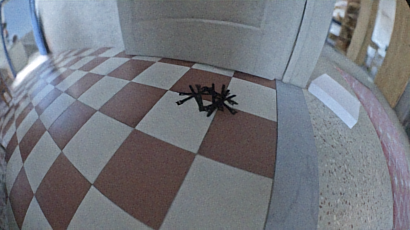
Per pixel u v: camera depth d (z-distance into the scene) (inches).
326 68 35.22
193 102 18.76
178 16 20.92
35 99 19.53
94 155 12.57
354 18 53.94
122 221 8.69
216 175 12.20
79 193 9.43
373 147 13.35
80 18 31.75
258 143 14.66
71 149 12.58
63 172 10.42
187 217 9.60
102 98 19.06
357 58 65.67
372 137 15.01
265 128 16.13
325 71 32.83
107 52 33.97
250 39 19.83
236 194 11.00
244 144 14.55
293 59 20.21
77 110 17.12
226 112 17.70
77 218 7.69
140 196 10.43
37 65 43.25
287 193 10.75
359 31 50.73
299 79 22.49
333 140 14.87
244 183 11.68
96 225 7.85
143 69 25.06
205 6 18.26
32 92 22.05
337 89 21.39
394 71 22.47
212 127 15.99
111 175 11.37
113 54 32.15
